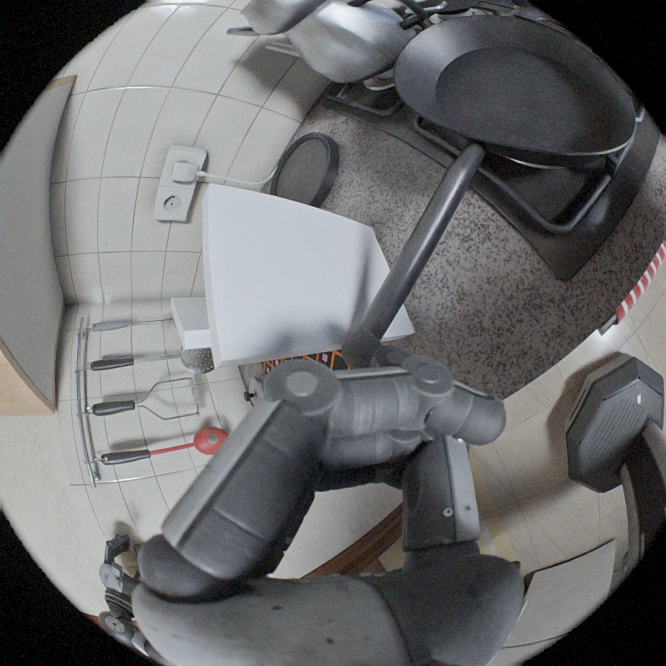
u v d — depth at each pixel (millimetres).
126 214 335
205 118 273
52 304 260
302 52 151
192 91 204
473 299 205
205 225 143
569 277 129
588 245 109
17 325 105
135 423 377
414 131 212
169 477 358
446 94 132
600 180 72
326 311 179
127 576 94
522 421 814
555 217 128
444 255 222
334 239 222
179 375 516
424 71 124
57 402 241
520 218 155
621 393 331
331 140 304
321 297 181
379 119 243
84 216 253
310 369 58
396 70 121
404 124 219
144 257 454
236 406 564
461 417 55
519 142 104
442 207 120
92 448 266
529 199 143
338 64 162
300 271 177
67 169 137
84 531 122
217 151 352
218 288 128
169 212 373
